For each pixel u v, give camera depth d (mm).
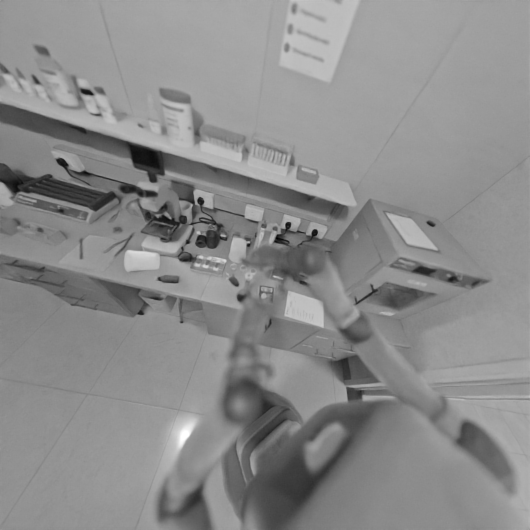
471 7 498
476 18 510
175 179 1000
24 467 872
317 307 914
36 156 1045
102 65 697
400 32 546
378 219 762
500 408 1646
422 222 828
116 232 923
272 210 1046
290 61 622
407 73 607
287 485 387
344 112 706
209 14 569
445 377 813
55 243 790
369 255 760
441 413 363
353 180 901
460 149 746
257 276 954
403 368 412
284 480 399
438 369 848
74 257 783
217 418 289
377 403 399
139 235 946
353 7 523
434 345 898
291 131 778
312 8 534
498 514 256
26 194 874
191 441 324
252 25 574
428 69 594
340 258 1008
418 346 974
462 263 665
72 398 1062
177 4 562
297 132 778
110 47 656
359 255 832
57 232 785
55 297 1384
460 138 719
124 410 1082
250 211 1031
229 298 833
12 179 1042
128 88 741
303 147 819
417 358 963
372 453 297
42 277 962
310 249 337
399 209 865
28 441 925
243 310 360
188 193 1037
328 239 1213
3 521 773
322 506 256
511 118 655
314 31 566
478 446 330
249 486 456
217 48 622
